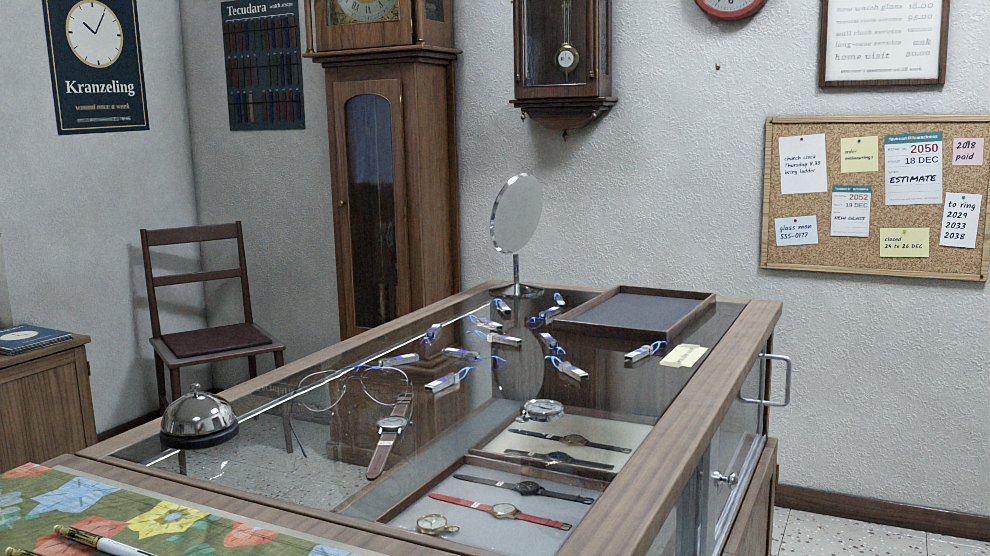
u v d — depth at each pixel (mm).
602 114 2628
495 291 1583
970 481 2329
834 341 2433
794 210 2405
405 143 2702
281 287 3383
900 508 2425
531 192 1584
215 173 3433
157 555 640
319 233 3239
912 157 2235
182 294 3484
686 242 2582
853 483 2483
